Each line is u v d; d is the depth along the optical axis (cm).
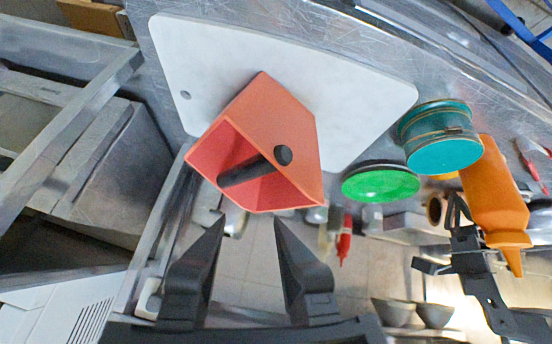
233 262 66.8
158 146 47.2
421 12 28.0
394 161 36.1
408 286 74.6
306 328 8.4
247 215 48.1
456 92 20.0
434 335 48.8
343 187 45.0
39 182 16.8
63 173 24.3
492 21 60.6
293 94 25.9
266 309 61.5
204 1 17.6
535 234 41.6
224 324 44.8
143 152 40.9
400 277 75.9
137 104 35.3
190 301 8.4
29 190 16.0
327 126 30.2
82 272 25.4
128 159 35.9
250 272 66.4
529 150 21.2
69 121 18.7
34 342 22.4
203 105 31.6
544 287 88.9
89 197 27.4
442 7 40.1
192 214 44.2
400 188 41.3
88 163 26.3
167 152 53.5
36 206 23.3
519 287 85.1
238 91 27.4
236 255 68.1
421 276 74.2
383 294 71.1
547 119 19.4
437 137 20.1
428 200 44.7
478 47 27.8
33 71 34.6
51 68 32.9
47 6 43.3
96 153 27.5
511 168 28.6
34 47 28.3
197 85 27.6
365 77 20.7
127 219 40.1
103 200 31.0
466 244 22.7
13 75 29.6
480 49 27.5
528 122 20.2
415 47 17.2
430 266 29.2
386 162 37.1
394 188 42.5
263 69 23.1
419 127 22.7
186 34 20.1
